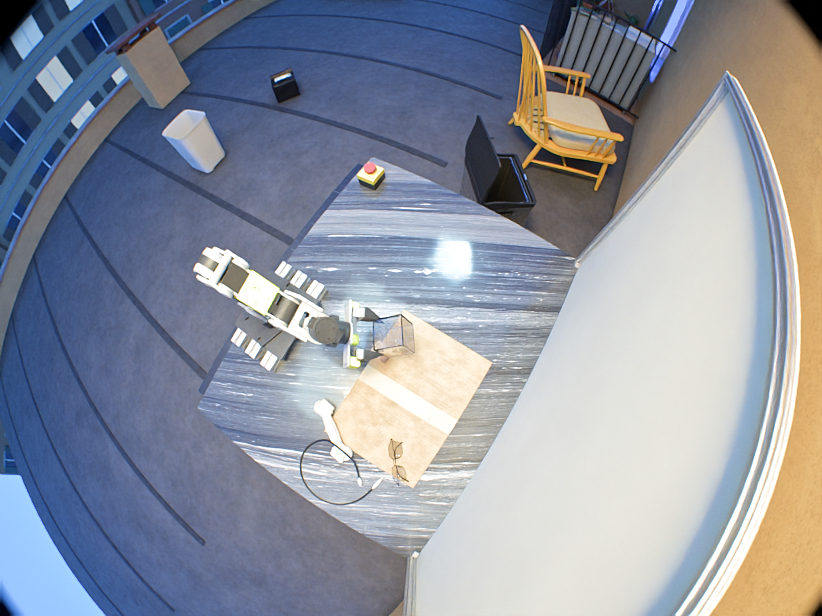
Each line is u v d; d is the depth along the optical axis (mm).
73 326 1901
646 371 344
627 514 229
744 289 199
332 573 1485
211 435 1694
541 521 378
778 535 137
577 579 225
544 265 1029
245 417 924
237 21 3205
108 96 2255
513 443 721
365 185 1107
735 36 402
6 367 1796
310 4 3151
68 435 1641
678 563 130
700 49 830
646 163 1590
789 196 308
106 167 2414
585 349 609
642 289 462
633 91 2018
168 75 2297
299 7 3143
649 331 382
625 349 434
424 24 2750
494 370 949
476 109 2278
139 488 1576
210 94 2539
